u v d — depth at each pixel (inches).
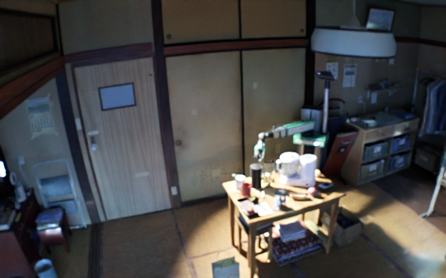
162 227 123.20
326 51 53.12
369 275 91.18
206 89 124.12
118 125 114.76
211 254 107.68
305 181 97.86
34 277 89.27
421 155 151.58
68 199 116.89
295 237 103.74
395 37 146.58
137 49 106.49
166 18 108.57
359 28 53.09
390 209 125.21
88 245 110.41
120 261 103.12
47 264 89.36
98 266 99.71
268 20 121.18
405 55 154.76
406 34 149.96
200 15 112.55
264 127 138.37
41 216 102.93
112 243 112.51
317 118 126.21
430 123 140.58
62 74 99.75
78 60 99.97
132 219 128.15
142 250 109.45
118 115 113.43
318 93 141.84
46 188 109.75
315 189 92.41
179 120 124.72
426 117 144.85
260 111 134.79
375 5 136.16
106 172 119.39
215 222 126.03
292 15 123.92
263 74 129.05
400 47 151.36
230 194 96.67
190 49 113.82
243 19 117.52
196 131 129.05
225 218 128.49
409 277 86.80
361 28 53.14
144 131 119.38
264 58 126.61
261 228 95.49
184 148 129.83
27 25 63.97
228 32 118.78
